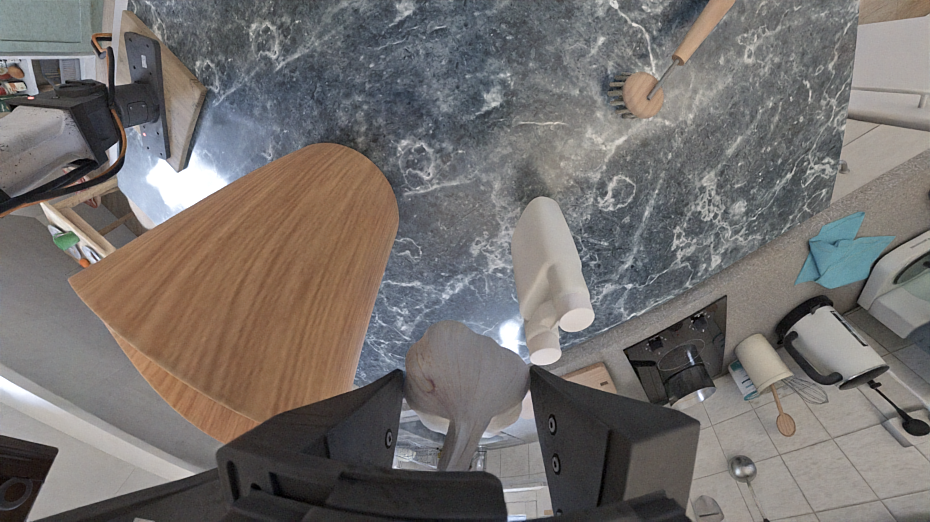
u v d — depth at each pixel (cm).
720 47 18.5
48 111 12.2
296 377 13.4
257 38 22.9
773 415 46.8
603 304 45.2
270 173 21.4
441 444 113.4
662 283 41.1
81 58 75.3
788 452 39.1
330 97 28.3
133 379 105.5
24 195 10.0
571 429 6.8
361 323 23.2
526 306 28.8
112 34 19.9
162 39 21.3
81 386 73.7
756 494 38.9
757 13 15.2
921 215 22.8
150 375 17.3
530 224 31.9
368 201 28.6
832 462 31.0
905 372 27.7
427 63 25.6
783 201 27.5
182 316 9.3
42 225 111.1
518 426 90.2
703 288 45.5
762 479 39.9
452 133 30.6
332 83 27.2
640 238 36.3
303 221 19.3
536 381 10.5
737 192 28.6
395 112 29.4
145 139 28.6
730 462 47.0
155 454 76.4
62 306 91.4
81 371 78.6
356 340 21.8
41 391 52.5
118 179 36.5
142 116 23.6
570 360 61.1
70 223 75.4
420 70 26.2
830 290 38.7
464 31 23.1
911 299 27.3
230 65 24.7
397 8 21.7
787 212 28.3
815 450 34.8
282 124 30.4
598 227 36.1
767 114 21.2
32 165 11.0
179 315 9.2
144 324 7.7
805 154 22.4
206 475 5.5
